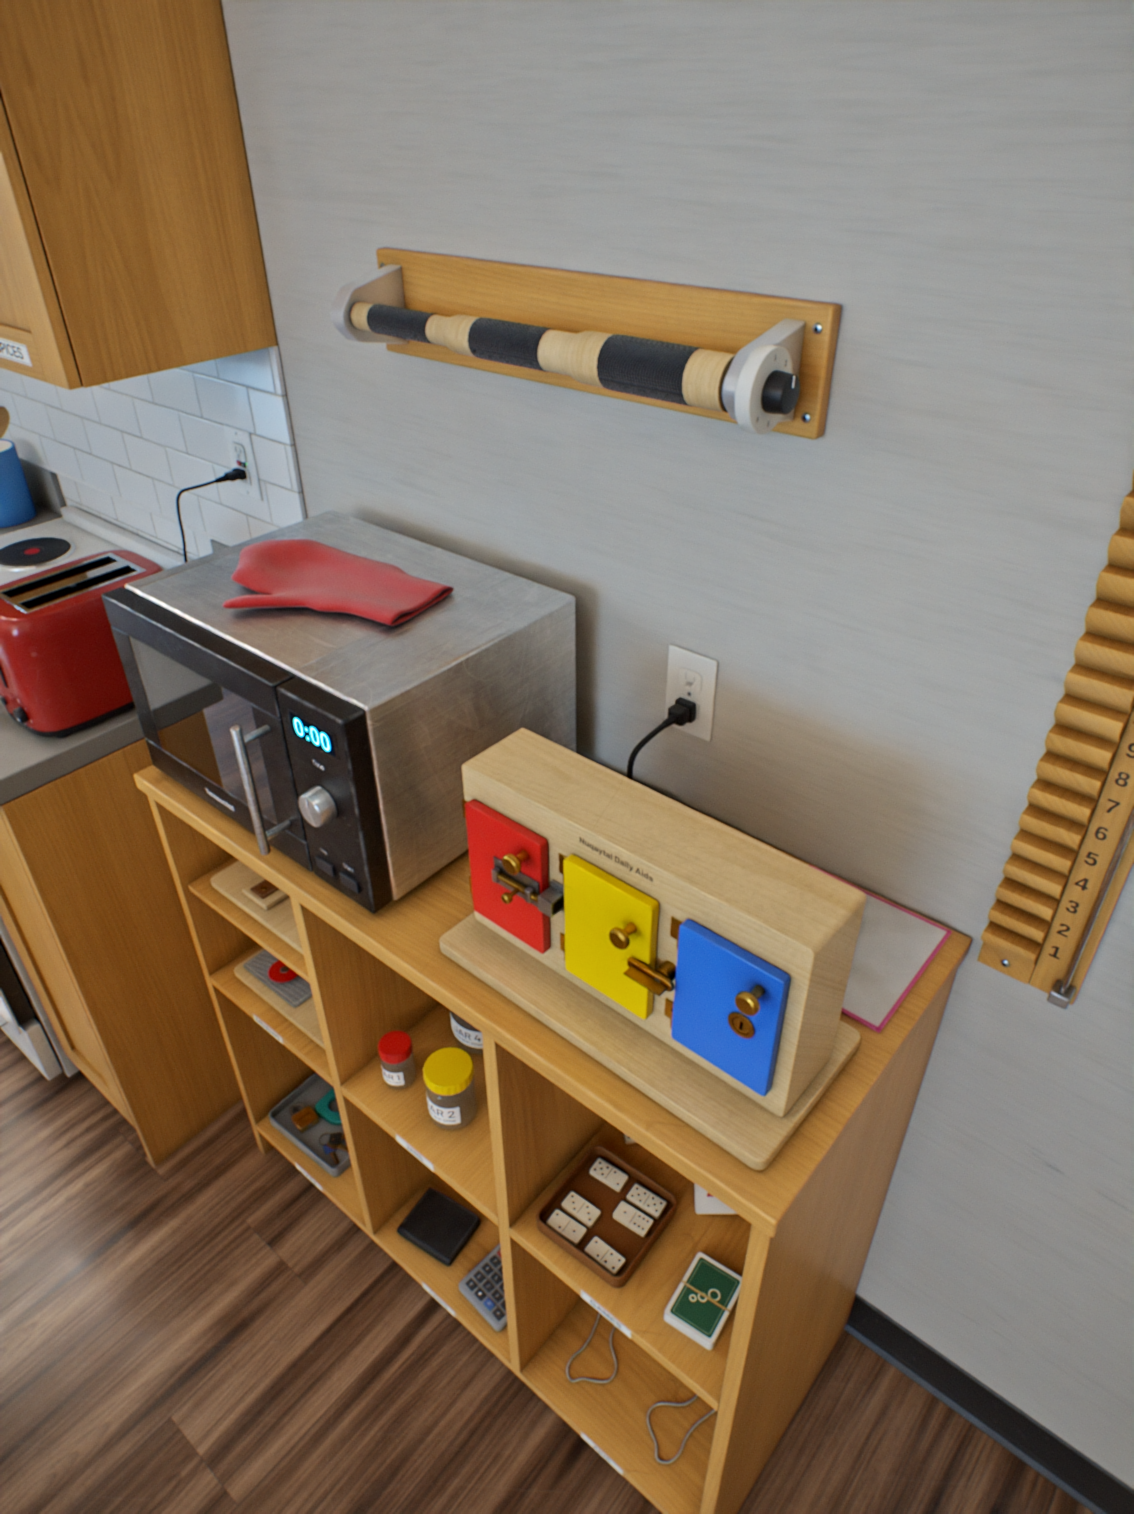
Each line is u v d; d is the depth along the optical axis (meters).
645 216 0.978
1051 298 0.783
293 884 1.193
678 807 0.926
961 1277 1.385
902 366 0.881
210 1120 1.947
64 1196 1.829
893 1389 1.544
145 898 1.627
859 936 1.105
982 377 0.842
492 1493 1.438
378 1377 1.568
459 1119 1.351
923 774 1.057
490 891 1.037
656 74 0.908
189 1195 1.828
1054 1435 1.403
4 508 2.109
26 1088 2.026
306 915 1.240
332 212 1.256
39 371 1.279
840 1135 0.914
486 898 1.049
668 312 0.986
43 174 1.139
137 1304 1.666
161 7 1.169
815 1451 1.476
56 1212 1.803
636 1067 0.946
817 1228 1.043
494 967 1.054
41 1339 1.622
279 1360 1.591
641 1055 0.957
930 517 0.926
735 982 0.832
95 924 1.570
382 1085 1.429
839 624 1.042
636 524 1.160
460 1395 1.545
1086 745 0.891
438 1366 1.580
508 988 1.030
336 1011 1.358
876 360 0.894
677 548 1.137
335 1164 1.762
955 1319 1.435
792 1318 1.140
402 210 1.179
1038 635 0.909
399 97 1.108
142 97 1.189
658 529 1.142
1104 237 0.742
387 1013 1.454
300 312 1.383
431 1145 1.348
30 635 1.353
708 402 0.893
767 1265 0.903
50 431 2.056
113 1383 1.566
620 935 0.874
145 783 1.370
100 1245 1.751
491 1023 1.015
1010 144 0.755
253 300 1.392
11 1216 1.798
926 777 1.056
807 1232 1.004
